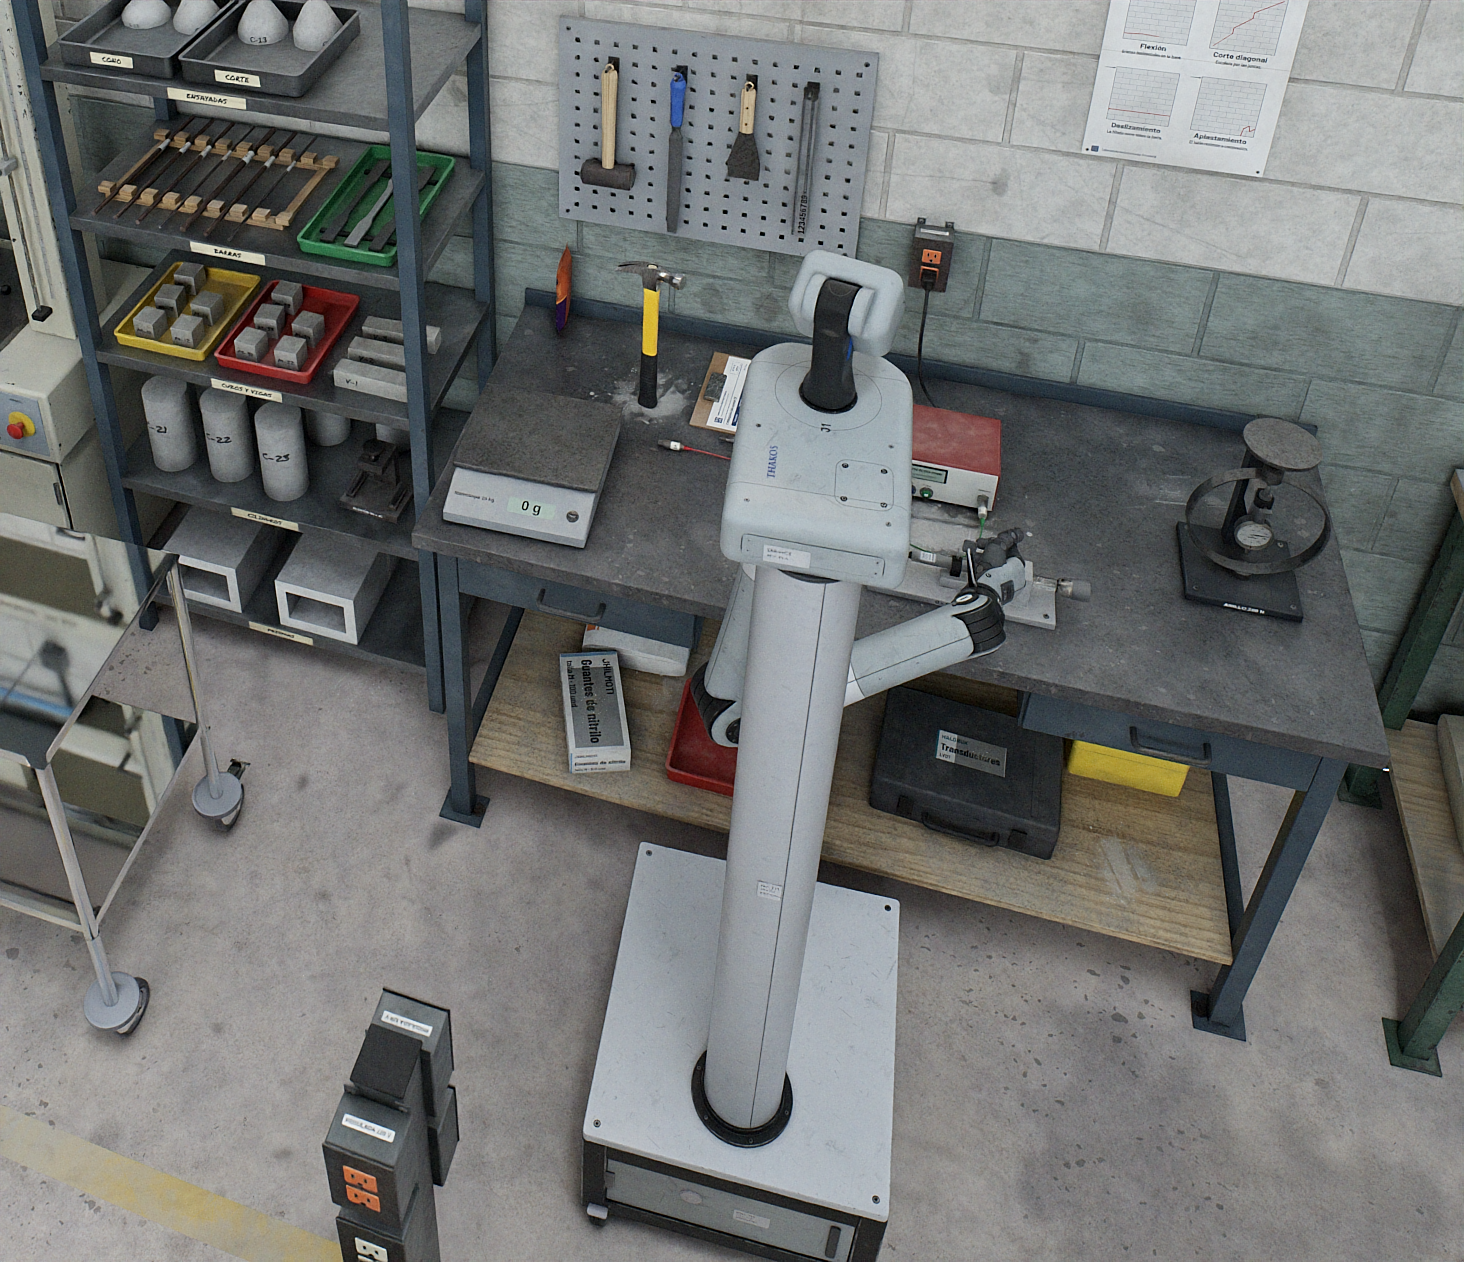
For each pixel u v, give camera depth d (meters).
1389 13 2.198
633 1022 2.200
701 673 1.947
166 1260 2.151
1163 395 2.635
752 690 1.634
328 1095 2.374
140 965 2.583
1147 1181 2.207
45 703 2.189
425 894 2.701
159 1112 2.351
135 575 2.423
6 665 2.255
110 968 2.578
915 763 2.609
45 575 2.426
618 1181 2.103
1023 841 2.505
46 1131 2.324
